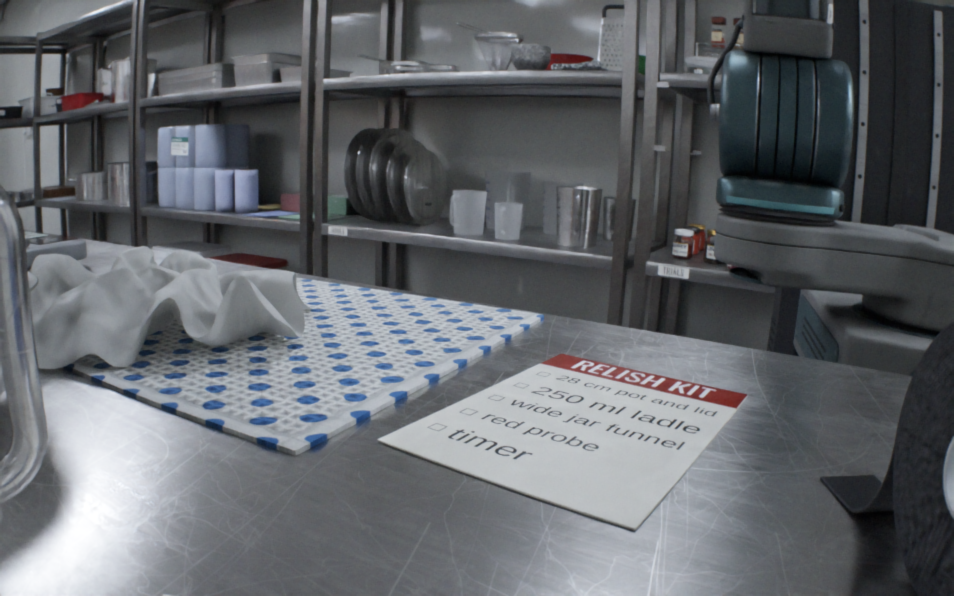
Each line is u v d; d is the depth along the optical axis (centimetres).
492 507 21.4
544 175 262.8
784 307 75.8
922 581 15.2
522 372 34.1
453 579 17.5
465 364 35.6
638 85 187.9
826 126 46.8
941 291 47.3
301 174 255.1
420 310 45.6
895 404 30.2
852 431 27.1
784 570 17.5
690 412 29.2
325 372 32.8
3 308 14.0
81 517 18.8
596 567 18.1
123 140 406.3
